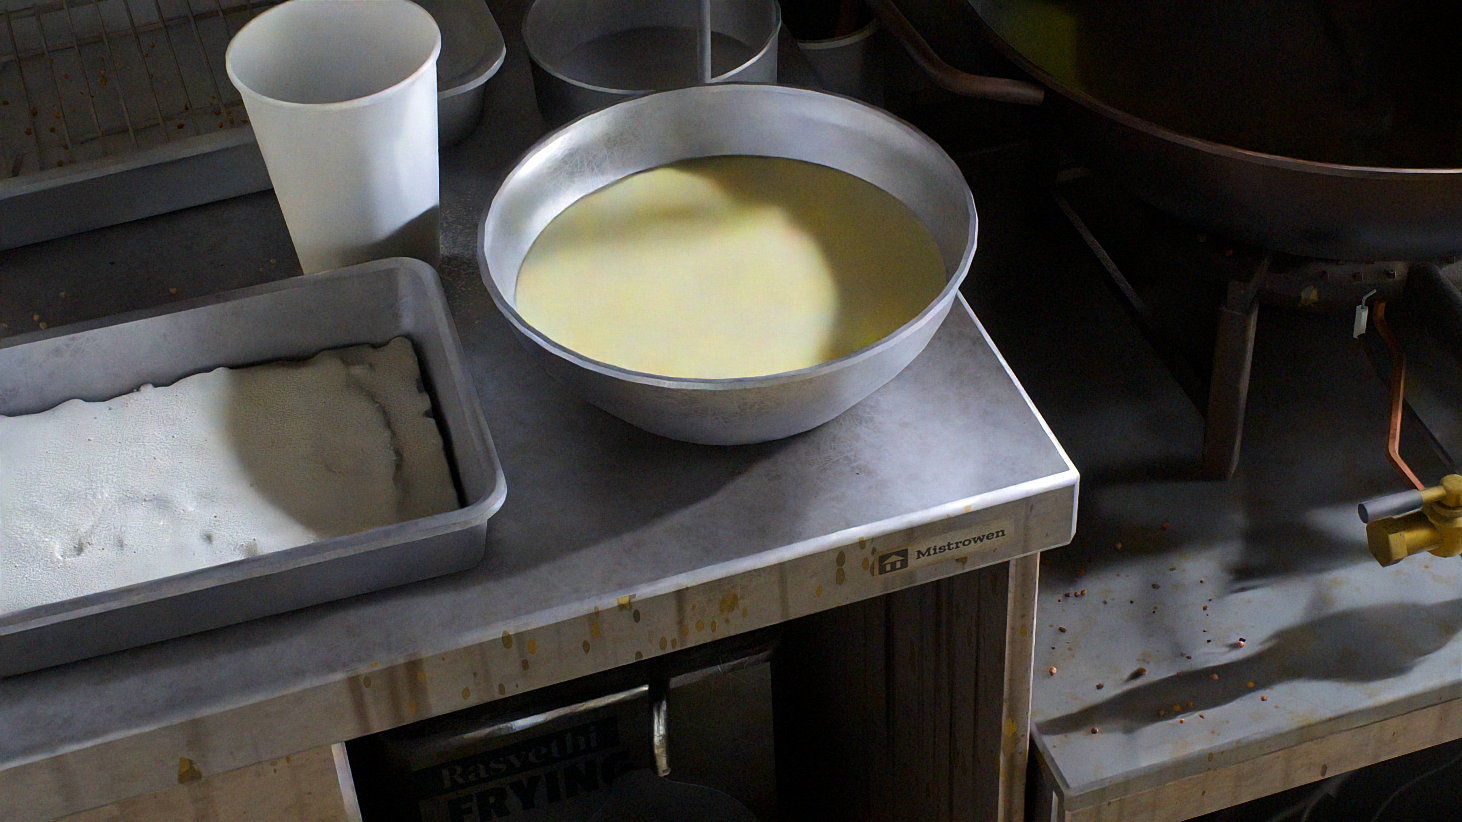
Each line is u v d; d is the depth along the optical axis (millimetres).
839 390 919
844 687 1381
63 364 993
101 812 915
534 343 933
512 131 1154
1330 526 1210
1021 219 1413
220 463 964
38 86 1200
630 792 1338
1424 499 1081
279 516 939
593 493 961
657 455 976
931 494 951
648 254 1010
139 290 1073
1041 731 1117
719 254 1008
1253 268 1161
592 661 934
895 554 950
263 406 989
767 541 936
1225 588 1181
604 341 969
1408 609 1165
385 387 1000
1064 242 1395
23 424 987
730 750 1416
